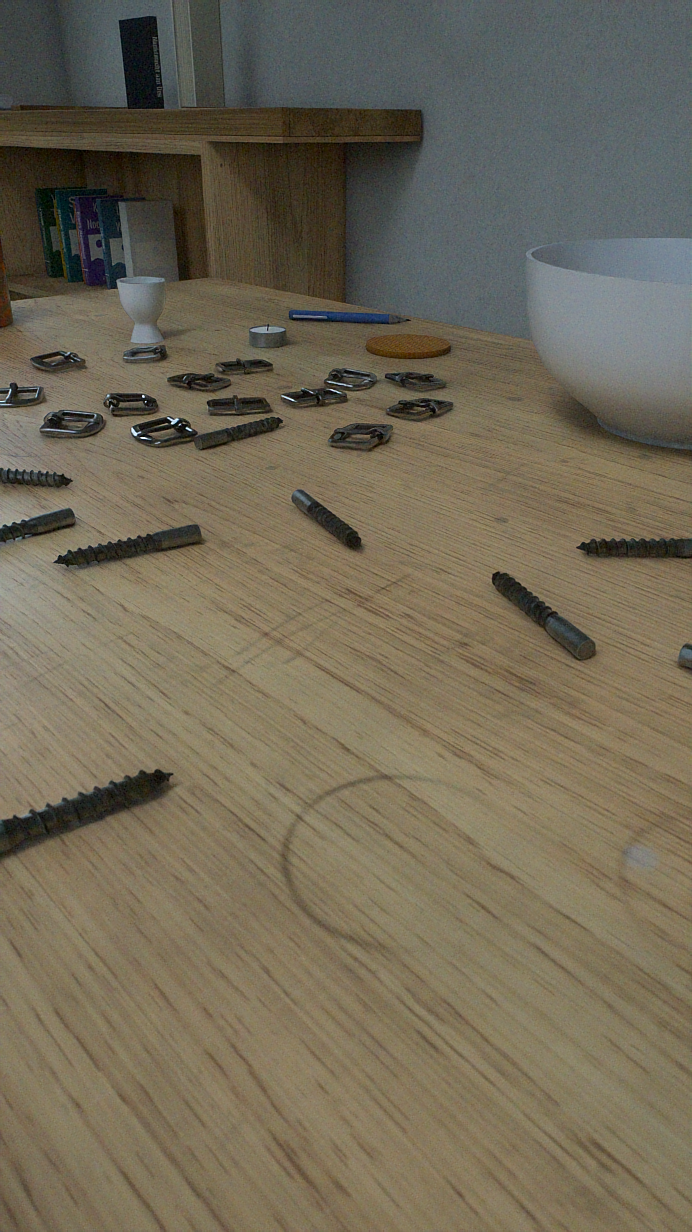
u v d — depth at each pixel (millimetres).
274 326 895
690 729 322
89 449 598
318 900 251
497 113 1330
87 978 228
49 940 238
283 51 1609
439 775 299
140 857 265
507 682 349
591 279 533
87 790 292
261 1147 190
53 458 582
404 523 489
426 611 400
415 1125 195
